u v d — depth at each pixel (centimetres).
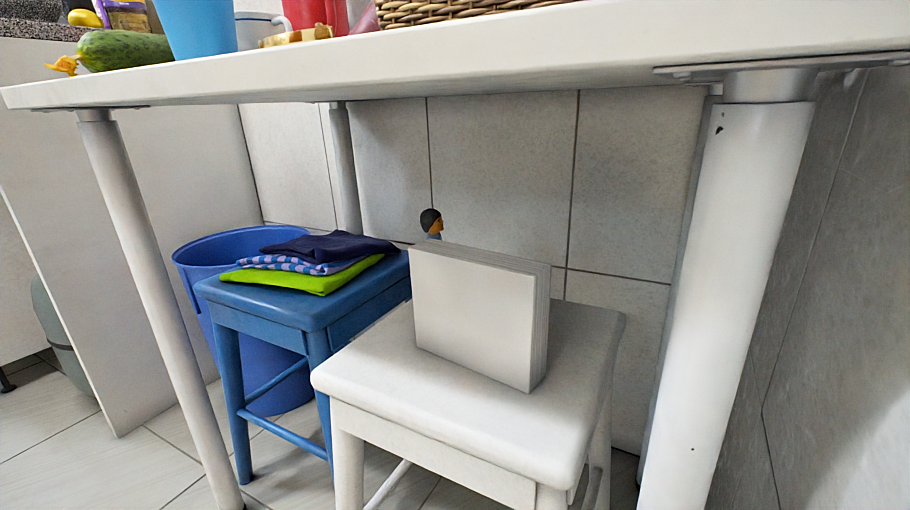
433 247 42.1
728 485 50.8
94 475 86.8
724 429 24.6
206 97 32.1
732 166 18.9
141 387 99.0
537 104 71.1
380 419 40.6
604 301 77.7
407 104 83.7
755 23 13.8
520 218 80.2
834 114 35.7
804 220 38.9
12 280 109.9
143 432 97.9
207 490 82.3
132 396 97.5
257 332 63.0
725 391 23.0
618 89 64.2
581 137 69.4
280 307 58.2
